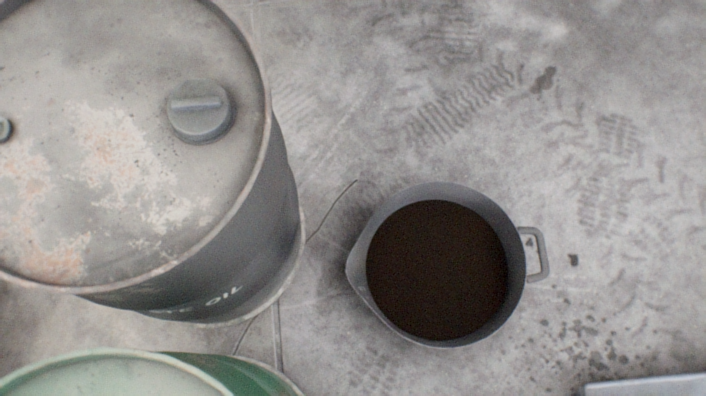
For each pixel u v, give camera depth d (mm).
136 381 565
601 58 1270
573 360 1109
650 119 1233
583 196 1191
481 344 1117
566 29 1289
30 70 650
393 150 1219
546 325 1126
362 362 1110
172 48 656
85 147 627
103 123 634
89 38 660
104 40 659
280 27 1294
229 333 1125
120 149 626
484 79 1259
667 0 1306
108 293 633
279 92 1254
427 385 1099
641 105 1241
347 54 1276
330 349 1117
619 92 1249
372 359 1111
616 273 1150
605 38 1282
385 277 1135
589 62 1268
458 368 1106
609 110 1239
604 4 1304
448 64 1269
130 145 627
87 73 649
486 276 1135
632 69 1263
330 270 1155
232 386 626
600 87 1253
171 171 619
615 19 1294
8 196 613
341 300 1140
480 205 1138
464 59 1272
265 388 804
